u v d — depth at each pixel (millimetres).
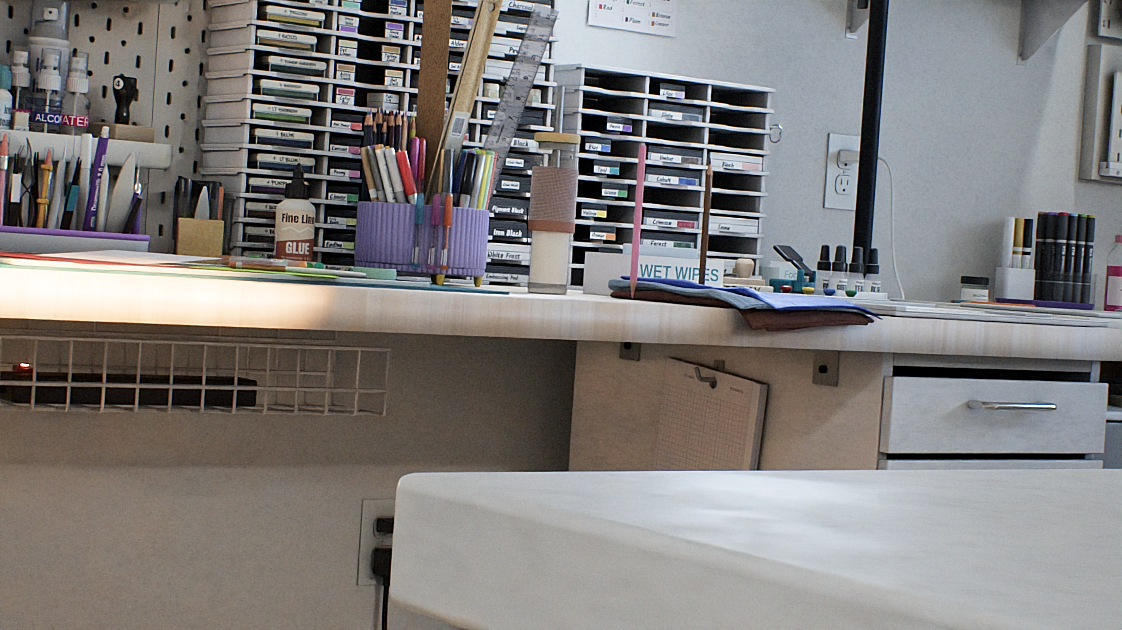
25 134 2308
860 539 326
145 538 2552
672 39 2971
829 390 2371
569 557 334
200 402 2401
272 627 2659
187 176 2529
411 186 2359
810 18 3118
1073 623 258
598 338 2033
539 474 391
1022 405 2359
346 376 2699
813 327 2193
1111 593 286
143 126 2413
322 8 2461
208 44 2534
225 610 2620
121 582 2537
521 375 2856
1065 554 325
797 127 3115
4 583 2452
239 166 2425
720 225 2831
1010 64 3368
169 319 1773
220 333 2509
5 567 2452
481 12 2360
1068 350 2422
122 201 2269
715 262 2481
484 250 2420
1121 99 3454
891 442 2293
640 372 2661
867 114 2891
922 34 3252
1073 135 3463
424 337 2763
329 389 2451
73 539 2498
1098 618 263
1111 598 281
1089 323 2458
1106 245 3526
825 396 2376
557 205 2237
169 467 2564
